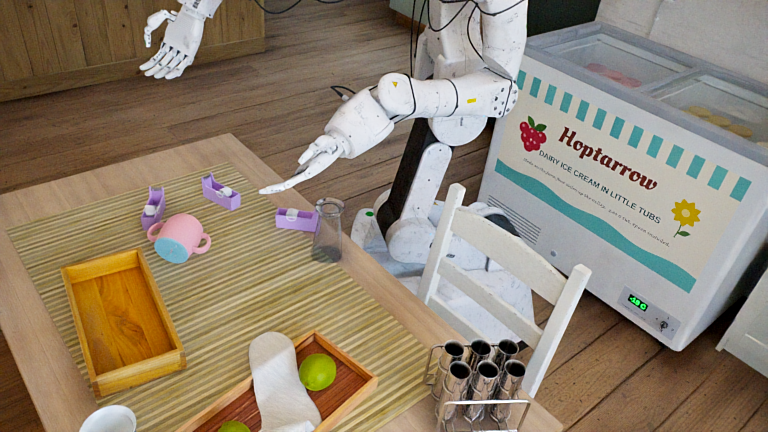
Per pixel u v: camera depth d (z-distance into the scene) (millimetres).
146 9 3472
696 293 2014
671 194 1968
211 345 1105
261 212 1441
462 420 1032
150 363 1001
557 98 2192
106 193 1446
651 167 1992
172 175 1533
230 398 995
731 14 2248
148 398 1003
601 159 2131
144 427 960
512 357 973
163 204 1399
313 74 3907
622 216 2140
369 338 1156
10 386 1333
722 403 2065
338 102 3618
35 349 1063
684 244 1990
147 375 1013
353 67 4065
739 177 1783
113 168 1532
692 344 2278
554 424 1043
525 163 2411
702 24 2338
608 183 2141
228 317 1164
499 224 1981
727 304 2291
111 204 1410
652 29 2477
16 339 1076
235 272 1266
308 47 4266
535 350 1271
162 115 3284
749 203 1786
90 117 3192
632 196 2083
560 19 2938
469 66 1480
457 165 3164
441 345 1010
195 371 1056
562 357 2164
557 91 2182
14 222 1329
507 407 982
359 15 4920
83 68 3406
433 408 1045
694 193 1907
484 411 1051
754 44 2220
